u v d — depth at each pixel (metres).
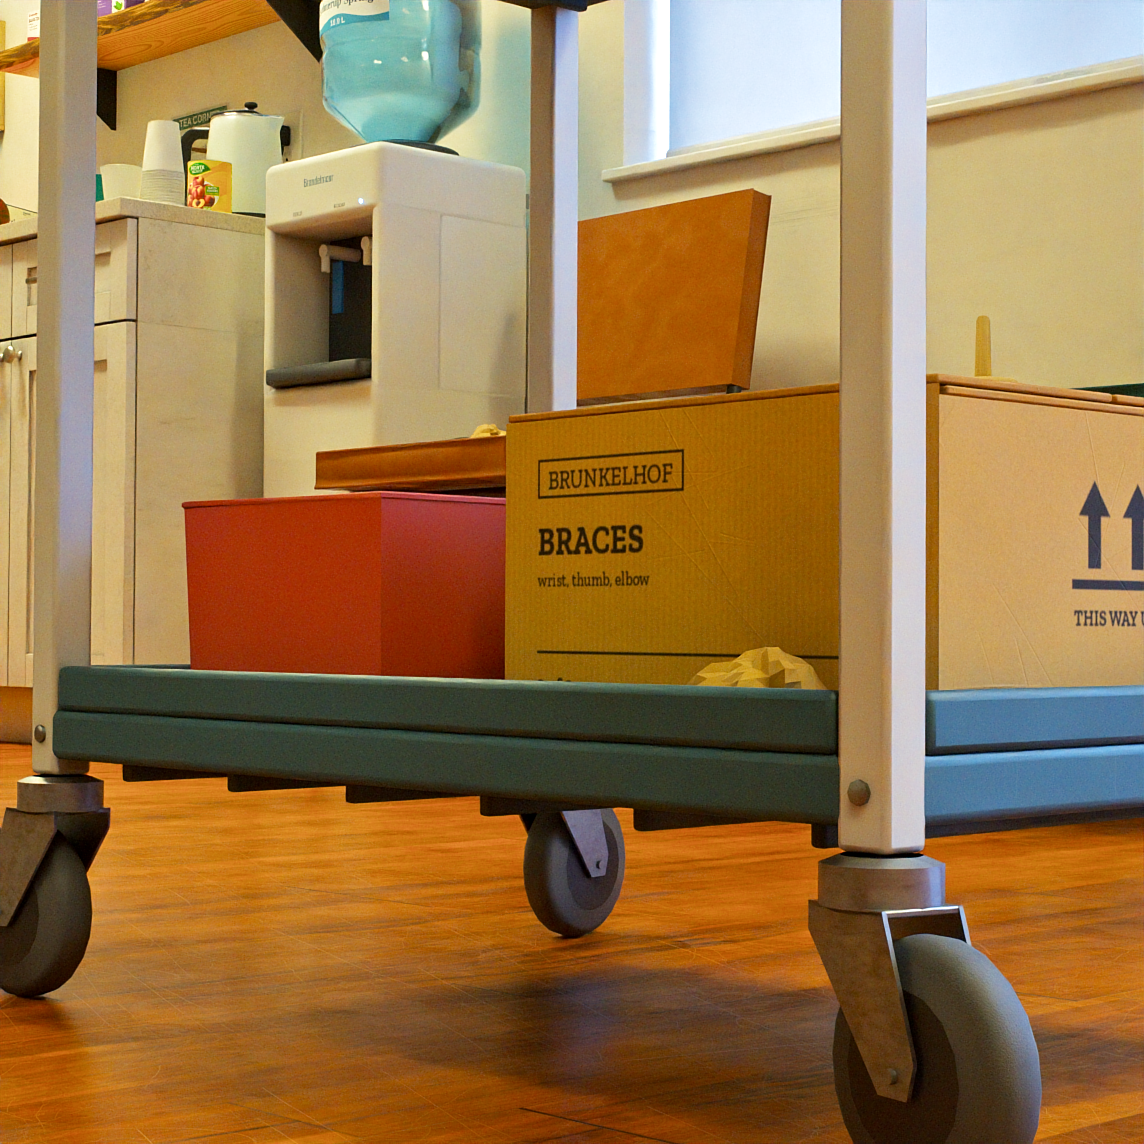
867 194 0.870
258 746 1.144
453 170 3.695
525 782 1.002
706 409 1.060
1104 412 1.038
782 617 1.022
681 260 3.401
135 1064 1.113
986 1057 0.807
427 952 1.497
